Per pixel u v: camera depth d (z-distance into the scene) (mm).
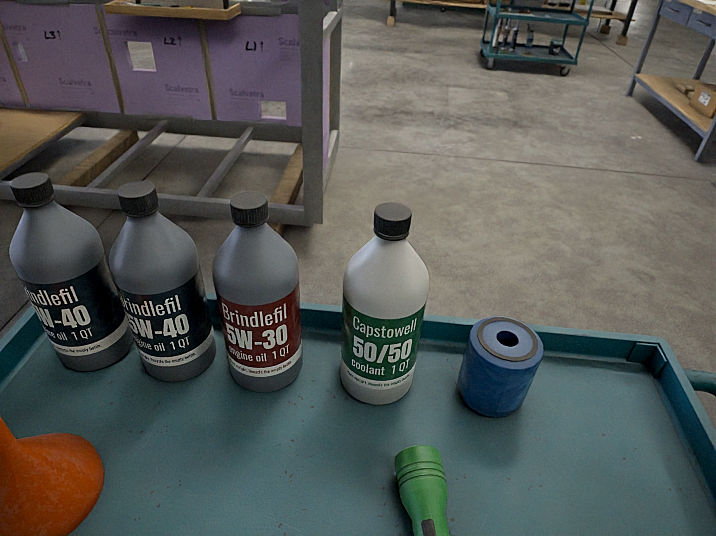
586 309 1927
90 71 2695
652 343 582
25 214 448
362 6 7099
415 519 408
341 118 3442
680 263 2215
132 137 2877
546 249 2252
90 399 518
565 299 1971
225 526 421
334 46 2500
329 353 589
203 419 507
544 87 4300
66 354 526
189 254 472
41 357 560
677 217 2557
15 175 2581
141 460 466
